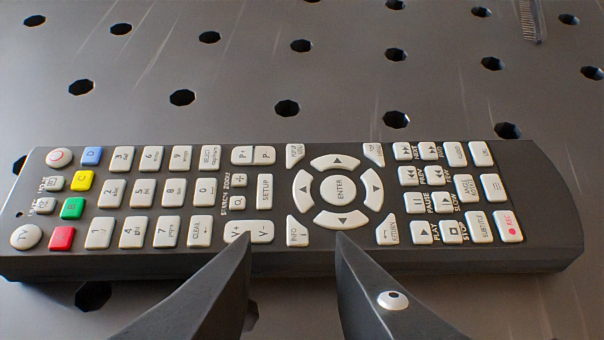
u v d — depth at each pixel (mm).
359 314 95
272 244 140
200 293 89
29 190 152
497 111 209
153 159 159
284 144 167
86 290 155
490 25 255
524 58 236
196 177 156
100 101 209
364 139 196
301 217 146
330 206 149
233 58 232
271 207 148
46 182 152
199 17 255
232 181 154
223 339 95
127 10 259
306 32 248
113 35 243
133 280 153
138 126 199
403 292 91
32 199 149
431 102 213
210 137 196
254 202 150
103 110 205
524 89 220
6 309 145
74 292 149
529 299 151
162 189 153
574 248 142
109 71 223
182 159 159
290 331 142
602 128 203
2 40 238
